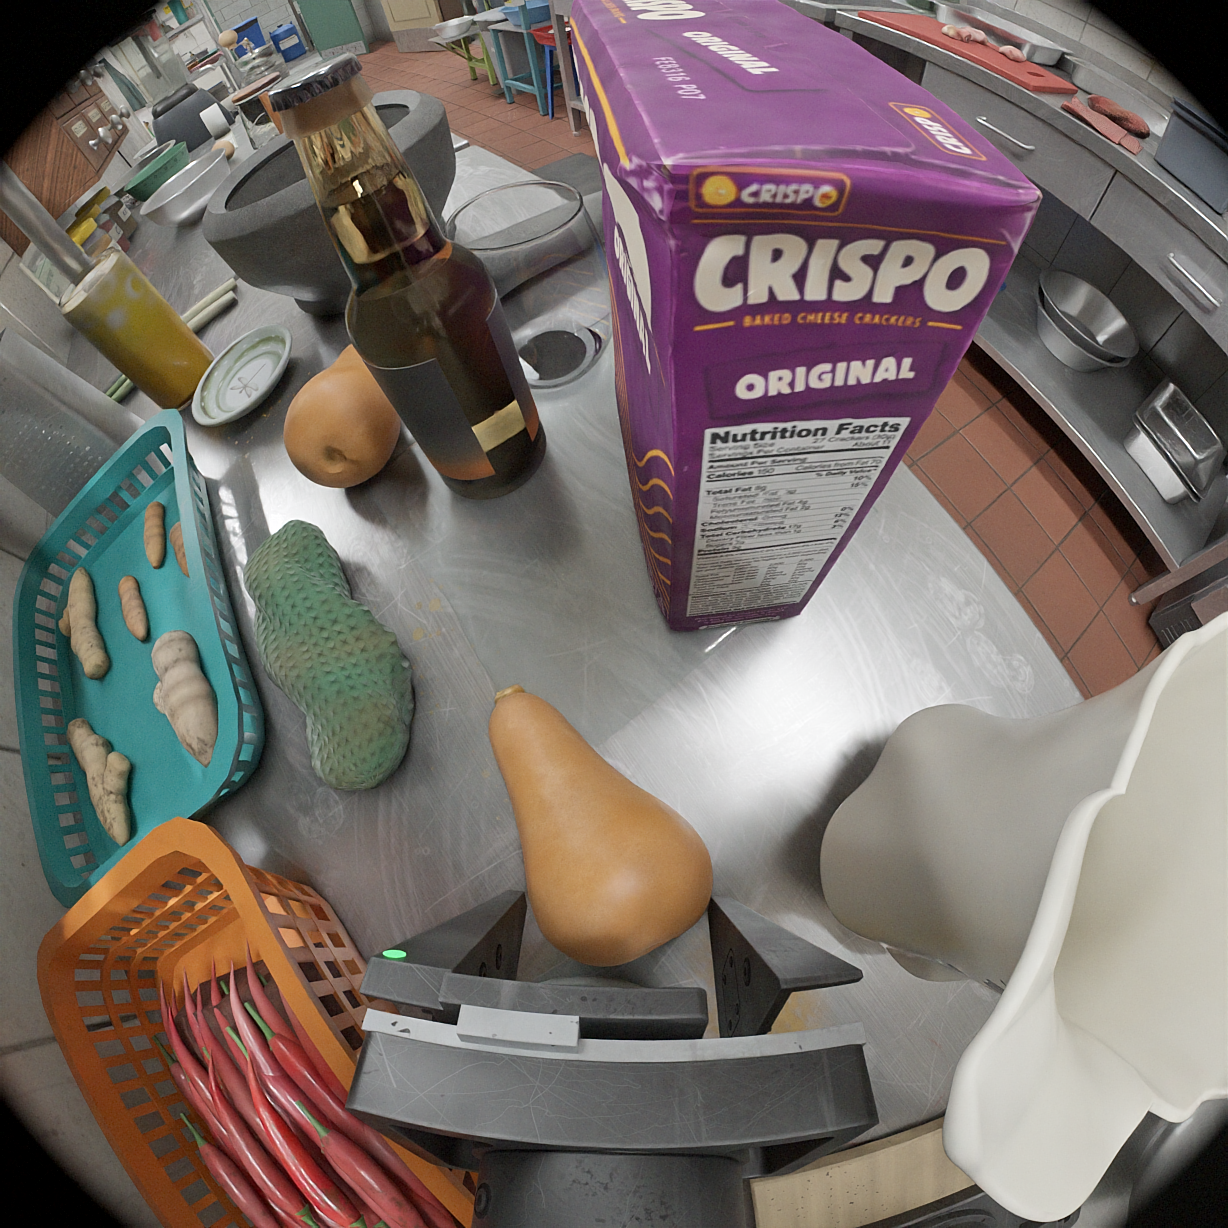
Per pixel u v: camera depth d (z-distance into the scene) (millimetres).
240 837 241
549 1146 68
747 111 56
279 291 299
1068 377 1014
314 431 240
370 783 220
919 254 67
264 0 3201
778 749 236
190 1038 169
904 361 93
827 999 200
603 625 258
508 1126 69
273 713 260
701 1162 69
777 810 228
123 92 2152
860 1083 74
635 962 214
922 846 130
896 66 882
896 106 58
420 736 250
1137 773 113
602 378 301
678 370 94
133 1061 156
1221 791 81
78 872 205
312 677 214
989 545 1134
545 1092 76
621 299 182
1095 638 1043
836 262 72
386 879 231
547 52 1544
